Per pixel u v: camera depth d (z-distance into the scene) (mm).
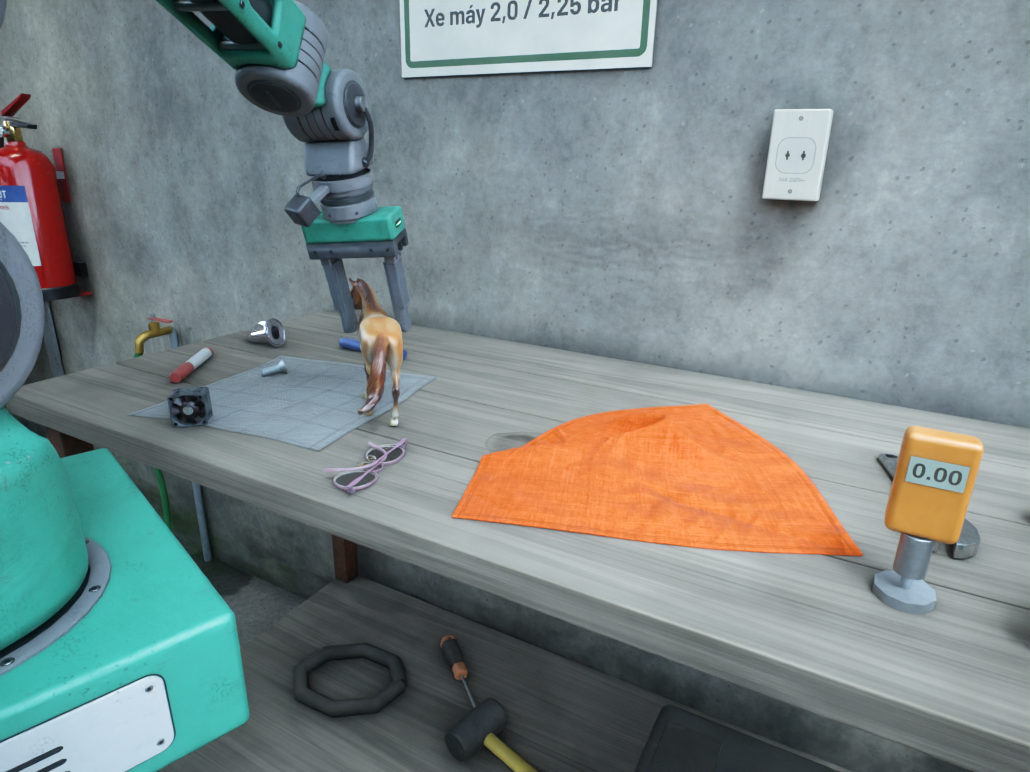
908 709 396
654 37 931
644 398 905
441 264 1219
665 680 1239
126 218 1644
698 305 1009
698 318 1015
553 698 1202
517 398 891
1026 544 569
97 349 1884
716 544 555
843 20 819
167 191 1538
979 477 694
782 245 927
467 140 1121
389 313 1313
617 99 981
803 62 853
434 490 636
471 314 1218
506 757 1043
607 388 946
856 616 471
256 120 1341
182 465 708
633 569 520
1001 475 700
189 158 1470
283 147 1326
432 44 1095
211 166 1443
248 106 1341
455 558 546
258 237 1434
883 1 794
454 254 1199
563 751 1093
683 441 709
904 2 785
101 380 916
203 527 1841
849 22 817
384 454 683
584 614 497
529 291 1145
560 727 1140
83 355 1931
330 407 838
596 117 1003
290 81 588
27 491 318
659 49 933
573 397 901
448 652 1269
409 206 1217
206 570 1837
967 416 875
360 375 965
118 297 1759
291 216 675
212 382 921
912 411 883
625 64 955
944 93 791
